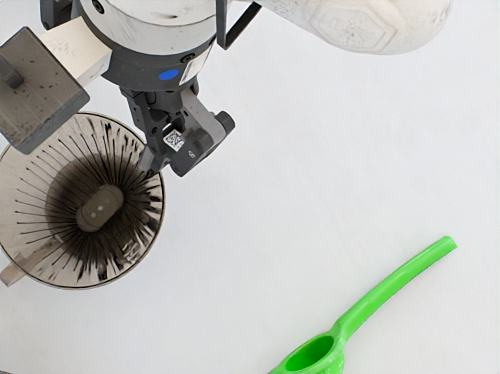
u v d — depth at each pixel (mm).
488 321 837
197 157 537
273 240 845
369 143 851
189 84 520
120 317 841
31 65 452
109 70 488
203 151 526
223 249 845
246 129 853
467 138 850
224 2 396
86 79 468
